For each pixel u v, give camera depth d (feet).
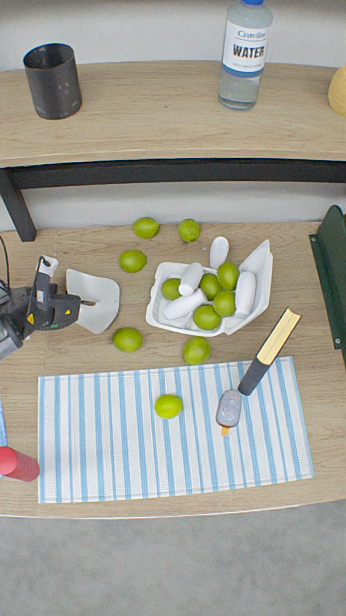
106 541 5.218
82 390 3.200
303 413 3.148
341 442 3.040
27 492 2.842
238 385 3.238
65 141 2.069
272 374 3.281
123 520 5.357
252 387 2.992
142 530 5.300
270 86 2.323
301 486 2.892
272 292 3.632
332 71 2.441
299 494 2.865
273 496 2.862
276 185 3.590
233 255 3.799
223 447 3.018
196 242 3.857
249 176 3.292
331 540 5.217
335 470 2.942
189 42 2.381
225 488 2.880
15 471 2.329
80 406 3.142
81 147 2.047
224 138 2.090
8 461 2.312
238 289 3.184
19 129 2.118
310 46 2.397
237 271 3.349
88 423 3.084
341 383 3.259
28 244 3.827
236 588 4.943
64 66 1.887
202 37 2.351
